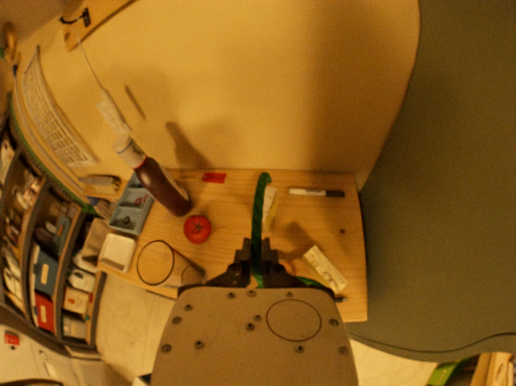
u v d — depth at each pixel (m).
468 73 0.074
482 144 0.090
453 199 0.152
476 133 0.098
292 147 0.428
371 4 0.144
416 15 0.116
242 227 0.422
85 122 0.406
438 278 0.159
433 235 0.189
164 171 0.371
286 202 0.441
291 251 0.378
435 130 0.182
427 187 0.211
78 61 0.232
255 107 0.350
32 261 0.566
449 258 0.146
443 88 0.142
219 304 0.094
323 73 0.268
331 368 0.055
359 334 0.364
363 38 0.199
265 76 0.291
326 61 0.249
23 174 0.662
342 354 0.063
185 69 0.289
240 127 0.398
